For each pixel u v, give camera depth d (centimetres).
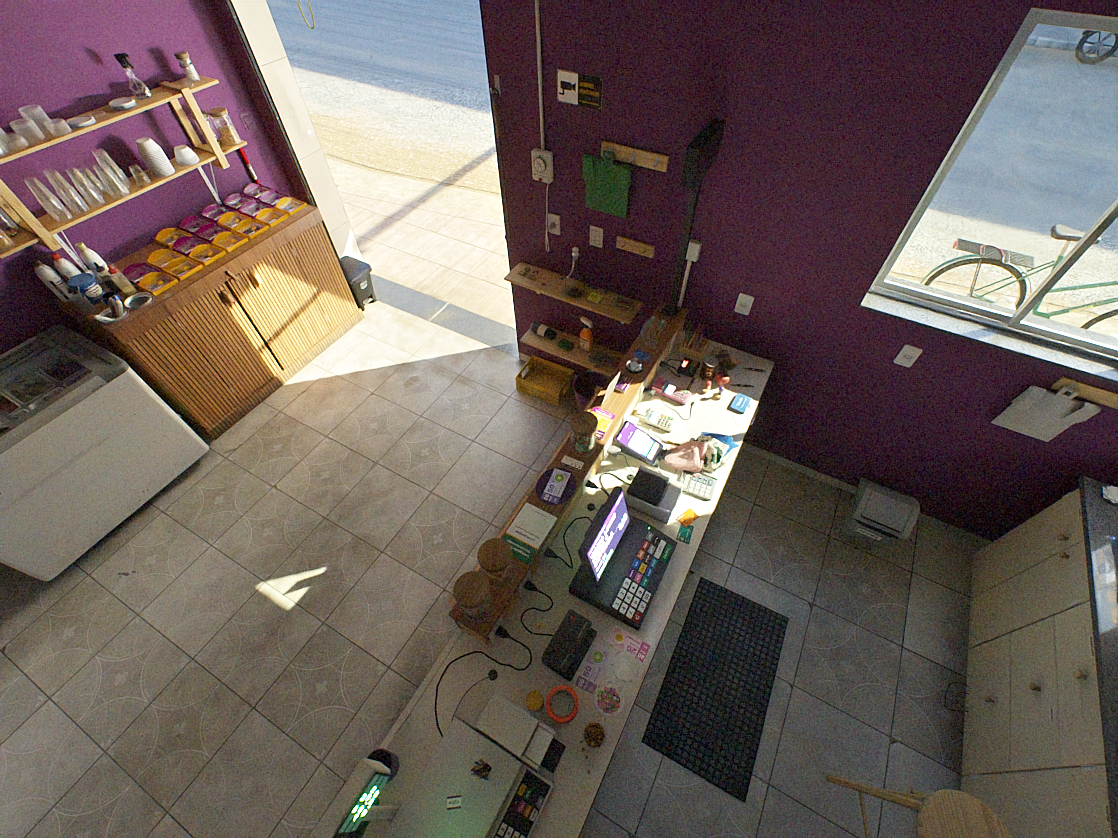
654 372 252.2
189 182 321.7
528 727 149.5
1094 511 210.9
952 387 237.8
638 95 215.2
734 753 232.6
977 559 277.1
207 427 337.3
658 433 233.9
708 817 218.6
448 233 504.6
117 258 303.5
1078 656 187.6
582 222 275.3
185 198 323.1
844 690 249.3
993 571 258.8
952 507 287.9
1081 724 174.8
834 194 204.9
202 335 311.1
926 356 233.4
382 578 284.6
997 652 230.7
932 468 275.8
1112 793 152.7
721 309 270.6
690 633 265.6
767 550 295.0
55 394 269.8
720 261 251.0
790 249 229.5
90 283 273.5
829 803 221.6
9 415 247.4
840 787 225.2
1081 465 233.6
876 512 270.0
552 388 373.6
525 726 149.7
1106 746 160.6
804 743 235.5
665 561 191.1
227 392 340.7
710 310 274.6
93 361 268.5
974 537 294.7
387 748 157.4
